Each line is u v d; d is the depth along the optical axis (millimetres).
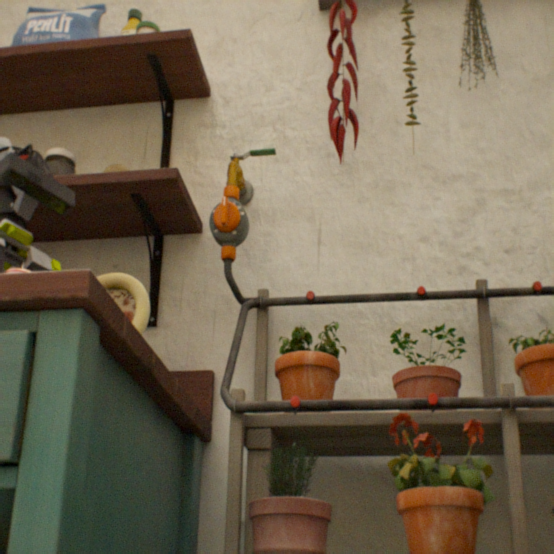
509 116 1639
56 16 1763
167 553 1298
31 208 1180
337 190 1645
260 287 1595
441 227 1576
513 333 1476
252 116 1746
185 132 1760
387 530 1389
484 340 1443
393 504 1403
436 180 1615
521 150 1607
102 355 1035
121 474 1092
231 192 1548
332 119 1623
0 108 1836
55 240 1705
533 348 1300
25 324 935
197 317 1595
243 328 1442
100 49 1647
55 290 914
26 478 865
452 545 1020
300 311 1562
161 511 1273
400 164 1641
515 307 1493
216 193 1691
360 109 1705
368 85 1723
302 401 1229
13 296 920
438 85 1694
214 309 1595
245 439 1340
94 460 995
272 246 1624
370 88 1720
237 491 1210
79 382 908
